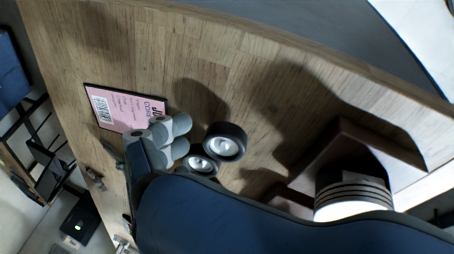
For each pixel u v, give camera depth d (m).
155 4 0.247
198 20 0.224
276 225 0.077
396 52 0.238
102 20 0.283
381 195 0.164
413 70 0.210
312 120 0.233
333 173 0.214
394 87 0.155
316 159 0.235
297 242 0.068
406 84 0.159
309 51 0.186
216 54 0.244
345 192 0.188
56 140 3.145
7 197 3.201
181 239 0.099
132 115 0.401
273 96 0.243
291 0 0.331
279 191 0.325
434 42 0.511
